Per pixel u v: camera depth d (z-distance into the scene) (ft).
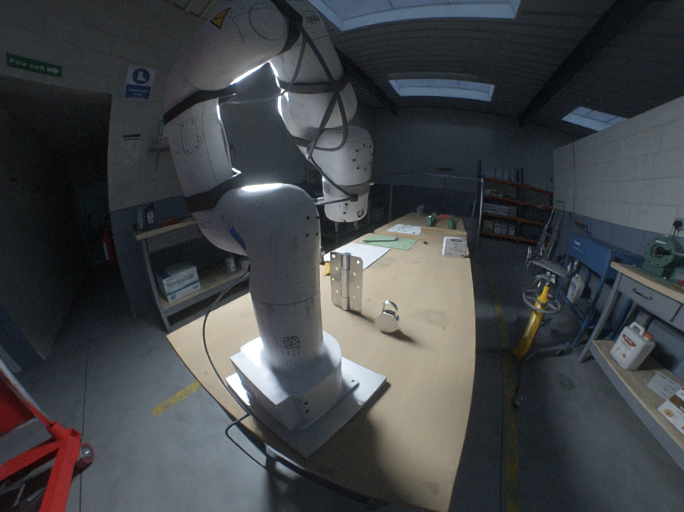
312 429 0.667
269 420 0.677
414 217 6.797
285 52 0.486
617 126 2.107
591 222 4.299
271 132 9.205
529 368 3.154
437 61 8.191
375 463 0.515
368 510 1.120
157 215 5.033
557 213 7.655
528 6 2.128
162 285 4.341
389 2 4.312
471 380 0.915
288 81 0.614
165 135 3.999
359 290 1.619
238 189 0.700
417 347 1.270
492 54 5.630
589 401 1.509
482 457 1.592
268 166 9.615
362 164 1.001
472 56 6.584
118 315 3.896
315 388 0.683
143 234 3.287
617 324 2.192
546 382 2.522
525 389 2.631
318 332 0.772
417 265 2.710
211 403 2.607
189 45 0.251
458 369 1.024
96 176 6.291
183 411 2.131
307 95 0.664
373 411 0.811
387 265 2.711
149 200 4.605
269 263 0.601
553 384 2.369
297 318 0.682
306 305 0.694
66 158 3.856
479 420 2.365
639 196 1.835
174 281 4.576
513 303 6.148
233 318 1.493
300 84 0.609
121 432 1.091
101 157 6.198
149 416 1.636
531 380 2.787
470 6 3.359
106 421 1.083
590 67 2.899
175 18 2.397
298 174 11.725
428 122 17.243
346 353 1.239
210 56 0.280
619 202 2.616
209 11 2.975
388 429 0.697
